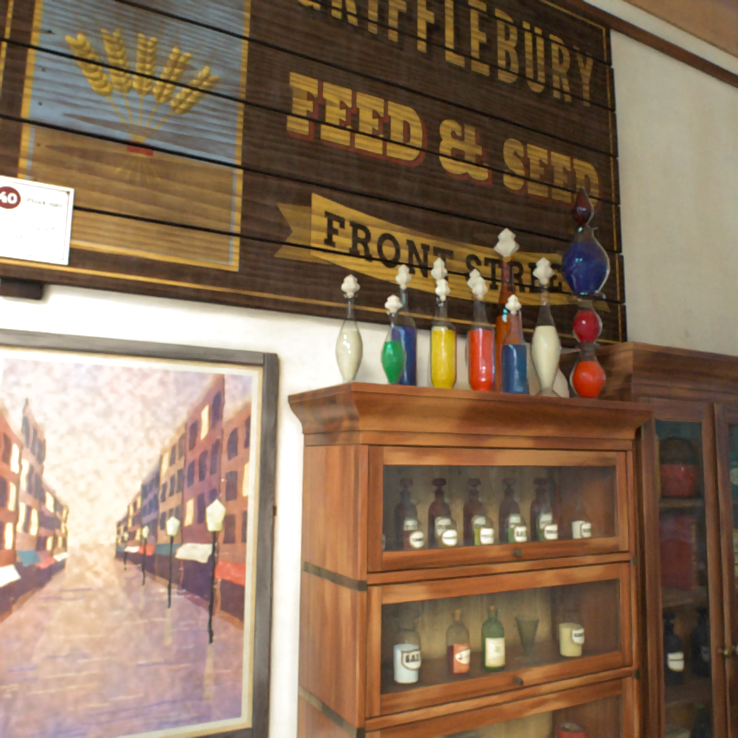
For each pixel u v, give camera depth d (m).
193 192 1.566
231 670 1.515
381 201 1.816
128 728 1.397
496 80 2.074
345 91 1.802
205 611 1.503
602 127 2.289
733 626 1.974
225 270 1.581
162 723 1.430
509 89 2.096
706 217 2.596
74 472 1.407
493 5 2.107
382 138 1.846
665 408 1.934
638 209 2.401
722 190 2.671
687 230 2.527
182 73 1.586
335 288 1.716
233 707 1.507
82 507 1.406
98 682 1.380
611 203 2.281
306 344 1.710
